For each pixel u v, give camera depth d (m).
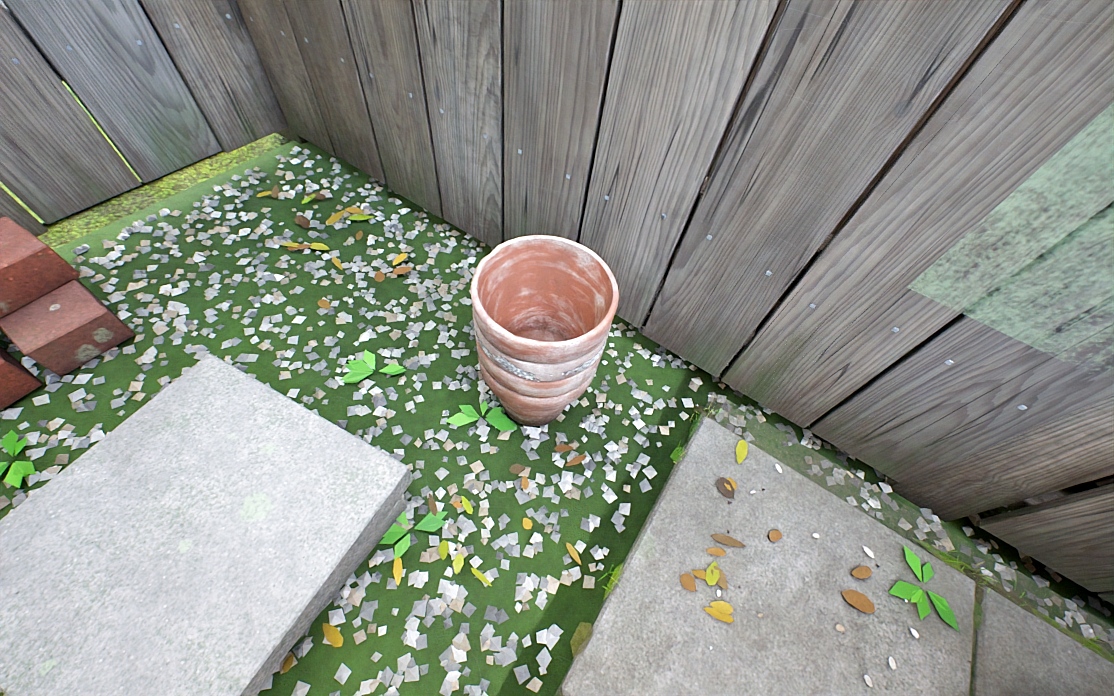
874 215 0.399
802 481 0.618
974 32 0.294
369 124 0.729
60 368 0.572
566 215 0.615
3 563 0.396
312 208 0.825
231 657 0.377
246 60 0.774
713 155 0.447
